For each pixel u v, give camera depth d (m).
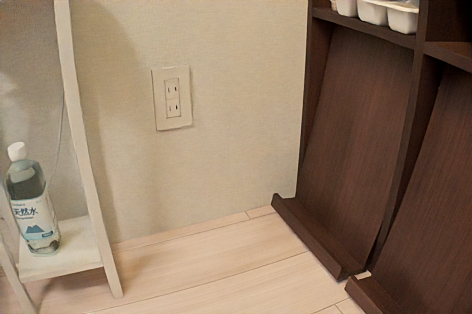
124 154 0.741
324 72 0.814
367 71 0.693
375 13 0.569
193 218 0.876
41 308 0.640
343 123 0.765
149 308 0.665
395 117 0.638
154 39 0.665
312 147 0.863
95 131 0.696
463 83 0.504
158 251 0.801
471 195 0.501
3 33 0.546
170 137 0.765
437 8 0.482
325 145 0.821
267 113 0.831
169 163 0.790
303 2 0.745
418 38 0.508
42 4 0.555
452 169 0.533
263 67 0.778
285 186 0.944
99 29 0.617
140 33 0.650
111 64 0.654
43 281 0.702
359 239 0.731
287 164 0.916
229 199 0.893
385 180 0.667
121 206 0.788
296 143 0.899
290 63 0.798
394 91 0.636
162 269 0.755
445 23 0.501
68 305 0.655
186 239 0.836
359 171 0.729
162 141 0.762
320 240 0.757
